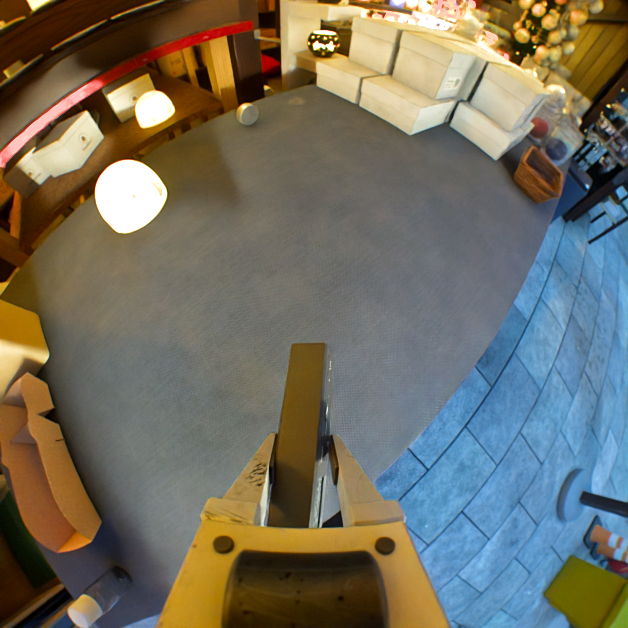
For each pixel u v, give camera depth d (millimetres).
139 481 180
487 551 813
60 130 287
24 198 344
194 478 188
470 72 271
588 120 844
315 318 240
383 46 276
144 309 234
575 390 1112
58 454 155
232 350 227
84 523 129
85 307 230
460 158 341
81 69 169
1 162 153
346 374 225
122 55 200
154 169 299
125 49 194
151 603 129
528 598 630
